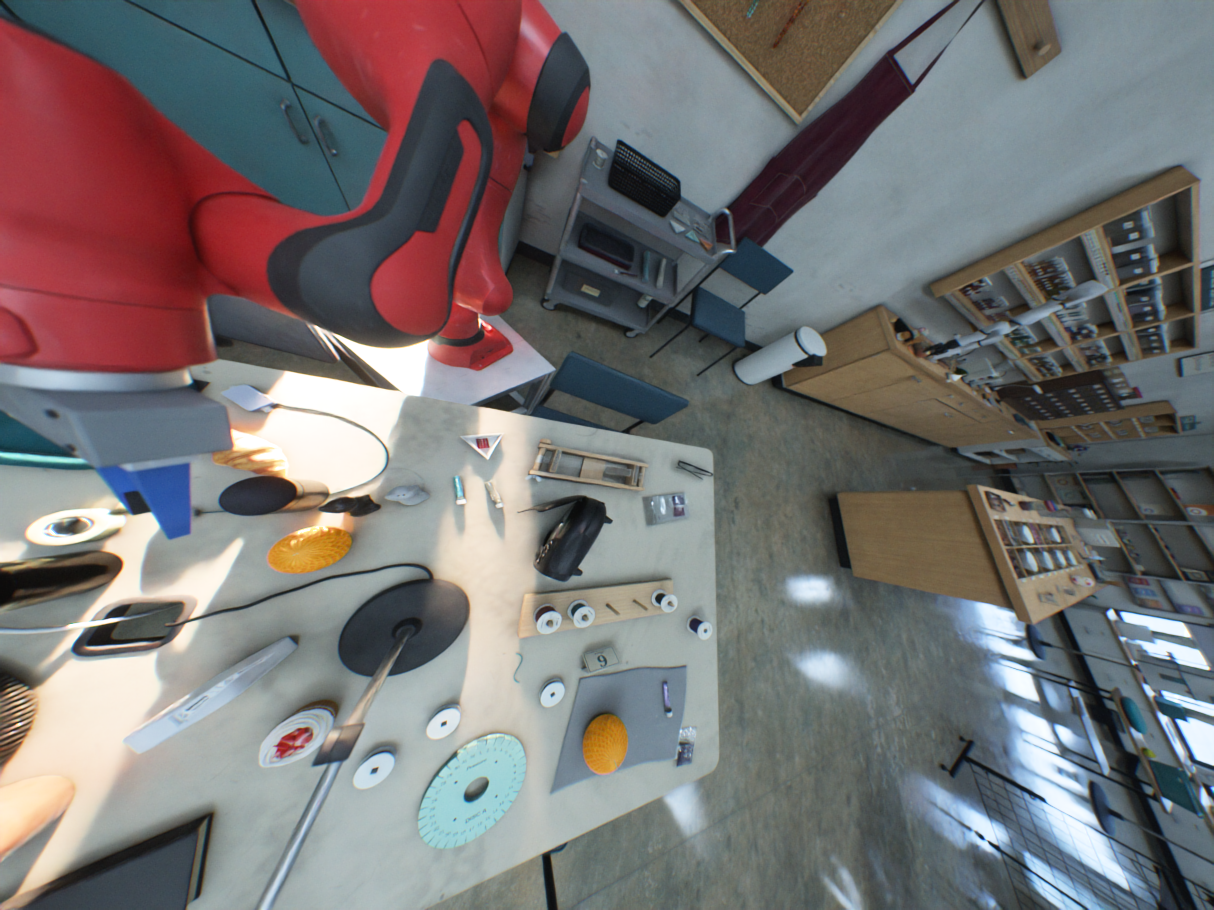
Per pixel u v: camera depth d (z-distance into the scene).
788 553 1.982
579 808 0.500
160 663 0.357
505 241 1.259
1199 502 3.884
